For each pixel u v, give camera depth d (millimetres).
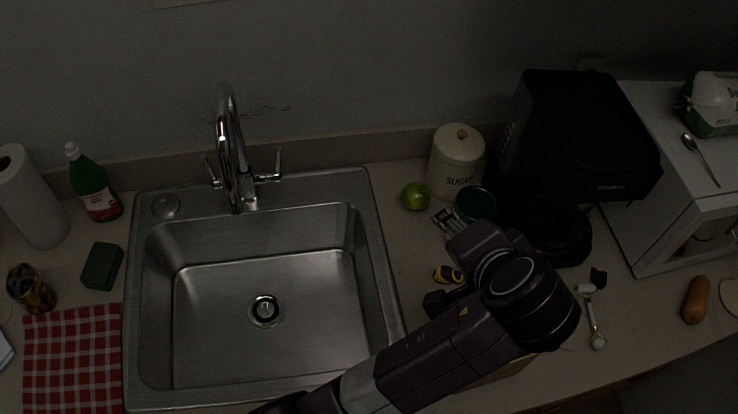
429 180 1023
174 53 761
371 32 815
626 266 961
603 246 989
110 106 816
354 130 1003
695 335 864
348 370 479
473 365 406
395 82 923
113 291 847
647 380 1496
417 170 1080
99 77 757
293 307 1042
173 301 1023
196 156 953
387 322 855
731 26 912
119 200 933
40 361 736
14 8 588
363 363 476
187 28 728
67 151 774
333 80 889
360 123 998
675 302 912
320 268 1106
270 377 943
